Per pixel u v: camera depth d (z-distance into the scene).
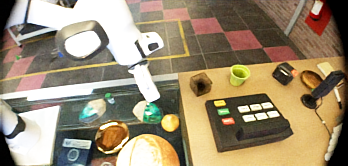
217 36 2.578
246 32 2.621
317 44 1.943
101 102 0.738
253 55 2.264
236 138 0.545
